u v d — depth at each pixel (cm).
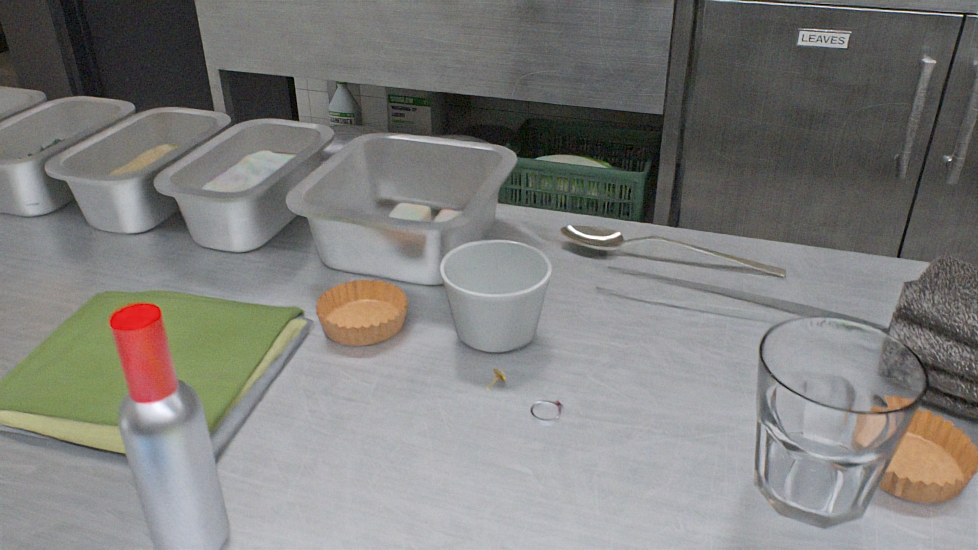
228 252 74.3
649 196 236.5
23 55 327.3
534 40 187.3
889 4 161.2
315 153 77.1
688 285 68.5
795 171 182.7
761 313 64.0
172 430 40.6
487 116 277.6
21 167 75.4
